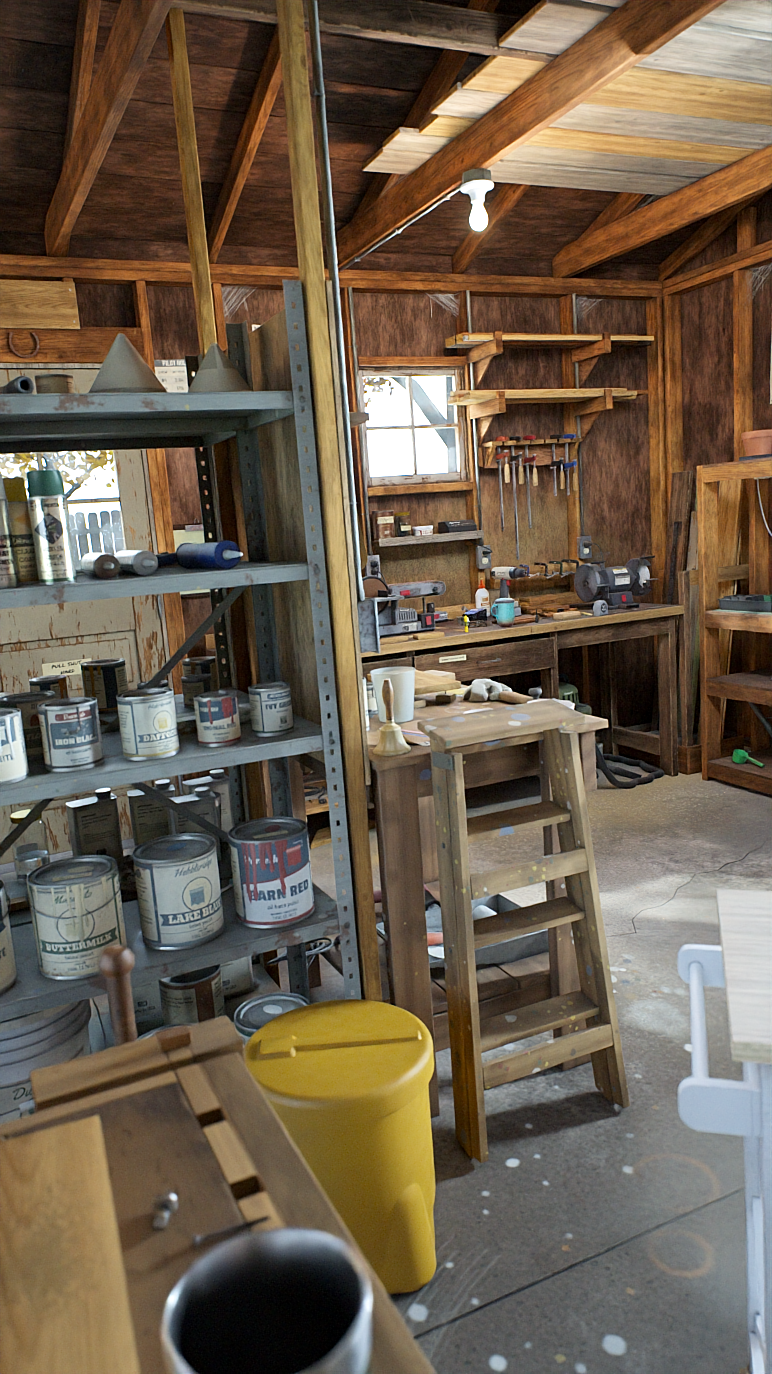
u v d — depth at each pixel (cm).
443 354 473.9
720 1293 168.1
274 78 325.5
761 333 469.2
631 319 517.1
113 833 251.1
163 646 425.7
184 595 431.9
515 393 456.9
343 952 207.6
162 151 360.7
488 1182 199.4
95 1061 92.1
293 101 179.9
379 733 228.1
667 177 392.8
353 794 202.9
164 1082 87.7
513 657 429.2
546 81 286.3
